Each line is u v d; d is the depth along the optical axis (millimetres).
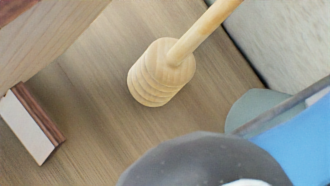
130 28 391
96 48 382
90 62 379
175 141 169
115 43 386
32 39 255
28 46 262
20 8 200
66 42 337
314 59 376
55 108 366
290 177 166
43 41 279
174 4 403
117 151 369
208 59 399
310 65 380
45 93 367
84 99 372
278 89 405
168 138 379
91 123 369
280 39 387
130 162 369
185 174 158
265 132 178
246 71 403
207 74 396
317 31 367
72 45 379
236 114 264
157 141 376
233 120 264
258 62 407
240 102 266
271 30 389
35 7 206
